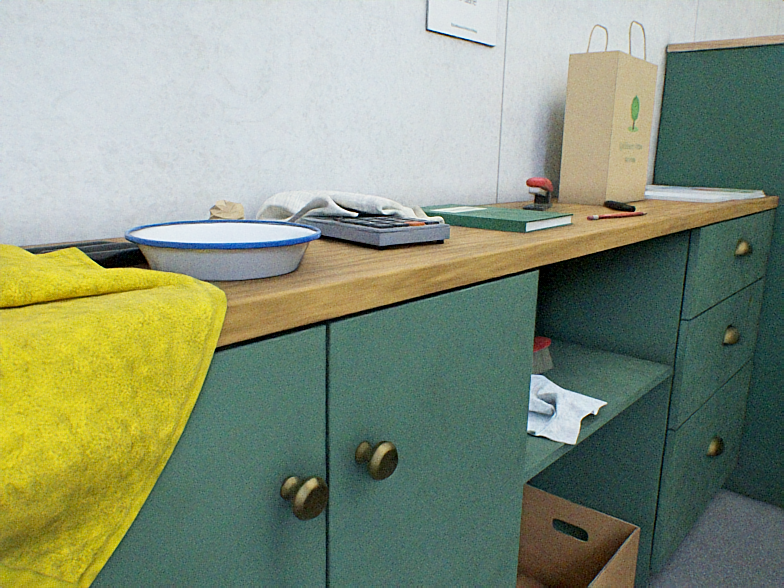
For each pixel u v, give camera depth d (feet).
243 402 1.513
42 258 1.612
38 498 1.054
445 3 3.589
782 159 5.768
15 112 2.071
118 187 2.366
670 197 5.017
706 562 5.349
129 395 1.239
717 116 6.057
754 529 5.839
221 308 1.398
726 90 5.976
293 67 2.885
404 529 2.108
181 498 1.423
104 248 1.883
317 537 1.788
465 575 2.474
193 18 2.485
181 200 2.568
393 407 1.959
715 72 6.013
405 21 3.394
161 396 1.309
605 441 4.791
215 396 1.449
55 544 1.193
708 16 7.066
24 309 1.282
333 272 1.799
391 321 1.886
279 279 1.688
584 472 4.943
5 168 2.075
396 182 3.543
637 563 4.770
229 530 1.542
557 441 3.189
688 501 5.060
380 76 3.317
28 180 2.132
